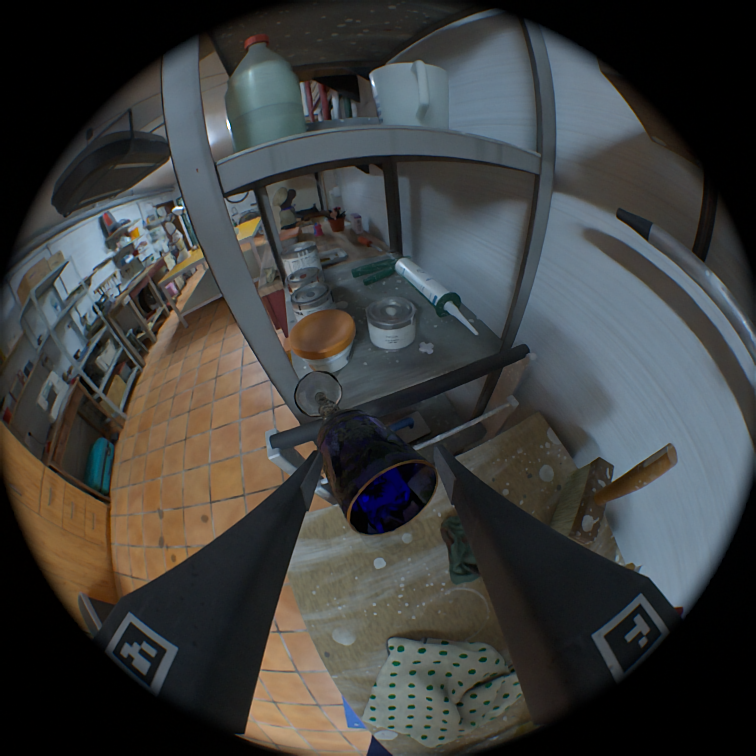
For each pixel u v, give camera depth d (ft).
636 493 0.582
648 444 0.538
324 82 1.127
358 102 1.486
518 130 0.555
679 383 0.362
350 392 1.238
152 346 7.367
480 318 1.668
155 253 9.255
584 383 0.916
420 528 0.945
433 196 1.517
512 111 0.485
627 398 0.657
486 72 0.354
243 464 3.904
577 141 0.347
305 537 0.946
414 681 0.388
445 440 1.635
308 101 1.894
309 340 1.202
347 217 4.179
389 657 0.498
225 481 3.672
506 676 0.289
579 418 0.992
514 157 0.484
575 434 1.038
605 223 0.491
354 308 1.729
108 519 2.518
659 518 0.387
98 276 4.434
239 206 14.116
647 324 0.481
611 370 0.729
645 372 0.538
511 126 0.568
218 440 4.264
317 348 1.140
